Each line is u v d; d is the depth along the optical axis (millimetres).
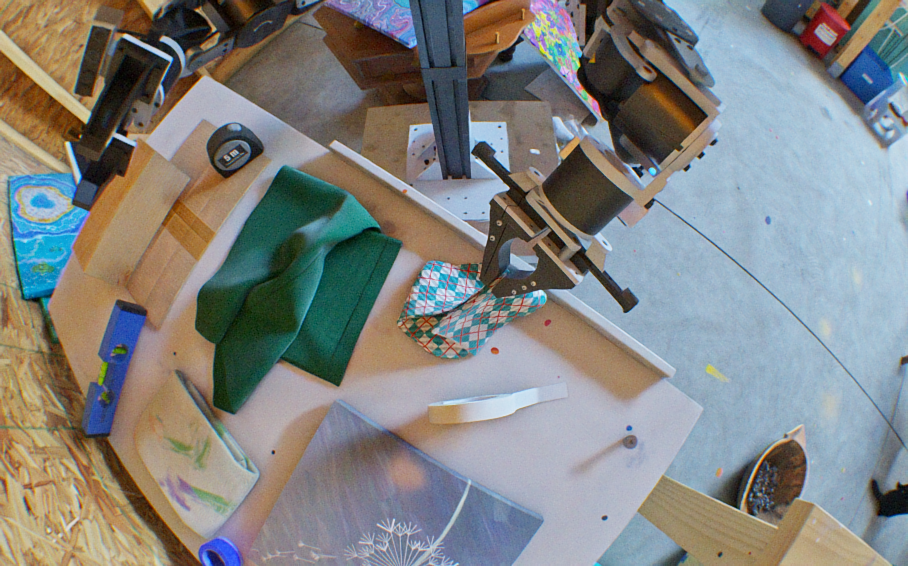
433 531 334
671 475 1035
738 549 305
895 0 619
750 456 1024
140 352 407
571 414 376
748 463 1018
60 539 188
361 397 388
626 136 234
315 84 1469
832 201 1253
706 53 1475
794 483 912
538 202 263
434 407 320
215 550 313
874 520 834
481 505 340
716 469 1025
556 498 354
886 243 1188
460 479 348
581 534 341
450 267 413
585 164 229
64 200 676
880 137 1367
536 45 1057
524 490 358
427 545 330
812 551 207
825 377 1065
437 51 430
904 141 1372
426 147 798
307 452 357
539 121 818
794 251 1201
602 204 235
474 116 827
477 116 826
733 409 1073
